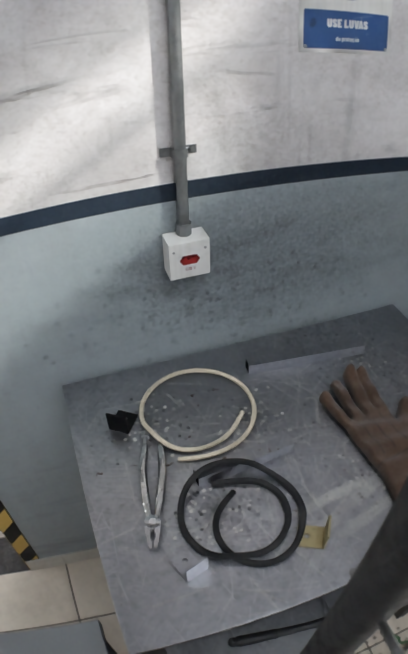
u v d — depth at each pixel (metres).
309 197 0.974
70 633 0.757
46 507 1.322
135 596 0.687
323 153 0.921
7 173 0.757
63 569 1.534
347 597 0.161
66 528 1.417
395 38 0.800
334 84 0.834
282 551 0.742
